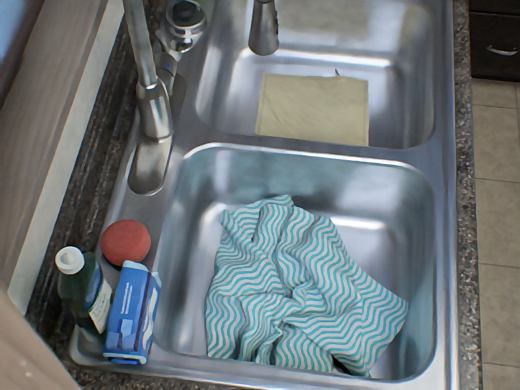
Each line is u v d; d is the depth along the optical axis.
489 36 2.163
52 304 0.983
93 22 0.969
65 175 1.021
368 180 1.198
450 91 1.229
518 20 2.093
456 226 1.087
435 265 1.054
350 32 1.447
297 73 1.489
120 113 1.209
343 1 1.383
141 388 0.959
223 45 1.445
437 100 1.222
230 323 1.169
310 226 1.244
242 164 1.208
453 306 1.015
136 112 1.206
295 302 1.182
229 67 1.485
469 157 1.161
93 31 0.973
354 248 1.268
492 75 2.322
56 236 0.992
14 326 0.179
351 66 1.496
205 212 1.296
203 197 1.280
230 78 1.475
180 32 1.293
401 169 1.157
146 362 0.974
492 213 2.156
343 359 1.120
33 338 0.193
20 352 0.185
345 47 1.482
